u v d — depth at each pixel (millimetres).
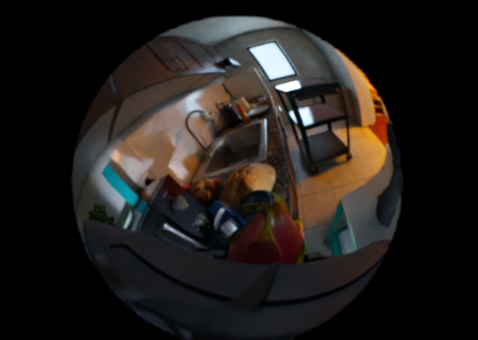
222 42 1204
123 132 429
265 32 833
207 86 1280
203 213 423
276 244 78
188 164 867
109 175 274
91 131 113
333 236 692
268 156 592
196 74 588
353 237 282
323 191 1204
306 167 1552
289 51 1162
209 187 566
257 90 1686
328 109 1002
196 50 603
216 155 969
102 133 209
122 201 406
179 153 808
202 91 1167
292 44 958
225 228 347
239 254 89
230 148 1145
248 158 988
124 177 438
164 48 272
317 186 1289
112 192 359
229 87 1714
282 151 563
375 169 793
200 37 698
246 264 57
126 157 456
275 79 1866
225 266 53
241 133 1034
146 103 440
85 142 99
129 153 474
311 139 1549
